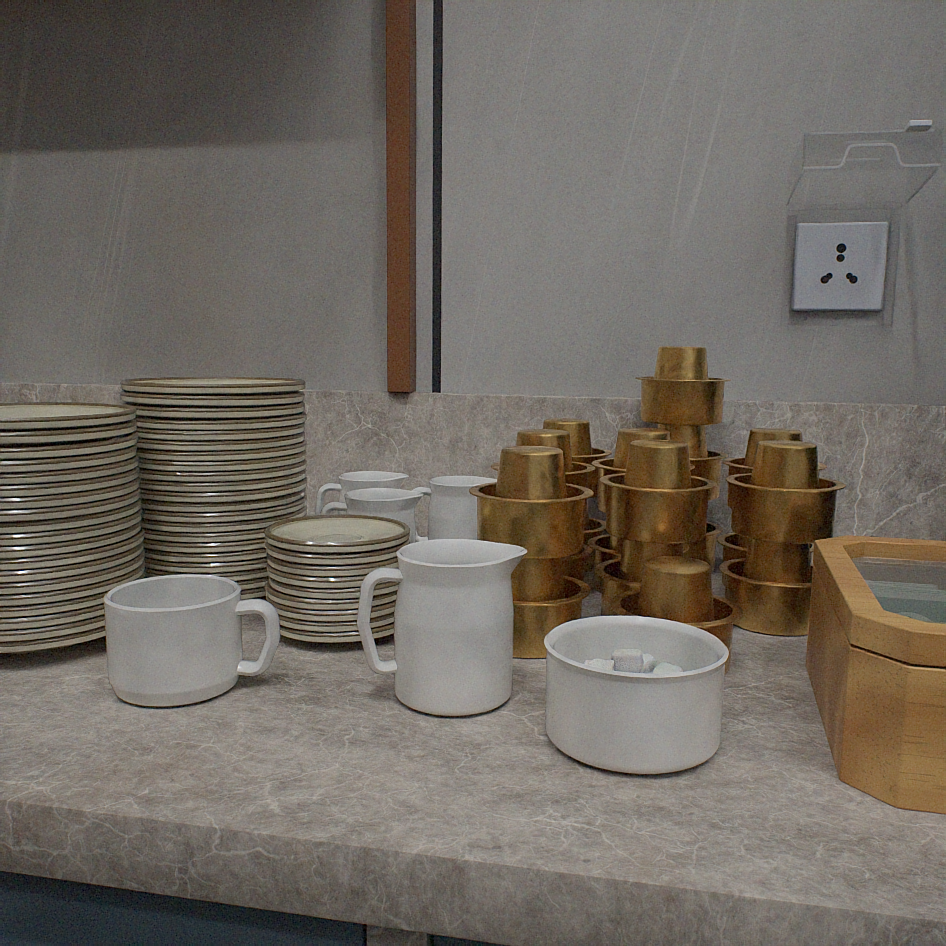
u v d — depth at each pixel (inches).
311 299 41.02
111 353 43.46
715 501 37.86
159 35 40.62
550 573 26.41
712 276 37.37
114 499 25.67
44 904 18.84
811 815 17.67
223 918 17.99
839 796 18.42
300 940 17.70
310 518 29.38
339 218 40.20
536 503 25.23
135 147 41.65
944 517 36.13
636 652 20.89
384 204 39.70
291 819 17.31
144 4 40.55
